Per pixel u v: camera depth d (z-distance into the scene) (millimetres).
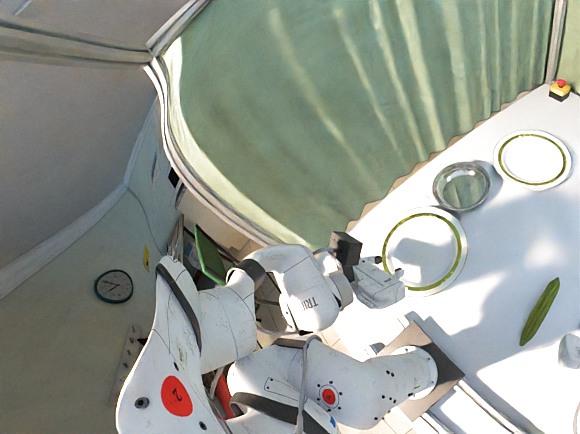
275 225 488
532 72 925
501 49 728
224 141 275
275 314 1212
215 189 301
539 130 875
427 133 750
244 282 182
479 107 846
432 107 670
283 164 425
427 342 514
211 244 707
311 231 591
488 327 562
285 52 283
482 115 884
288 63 304
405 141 703
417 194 751
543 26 780
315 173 504
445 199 738
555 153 807
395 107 596
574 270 623
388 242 656
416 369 405
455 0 466
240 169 336
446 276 607
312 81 366
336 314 307
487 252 656
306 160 465
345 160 562
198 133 197
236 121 275
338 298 383
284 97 352
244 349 144
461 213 715
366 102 515
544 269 628
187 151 187
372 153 626
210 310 114
